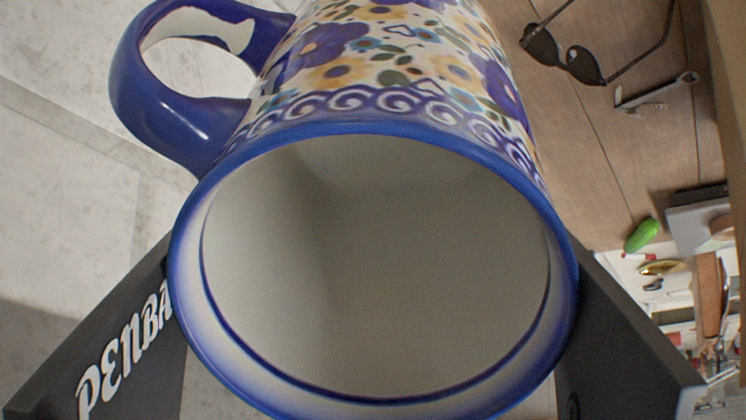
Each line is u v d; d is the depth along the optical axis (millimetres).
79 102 313
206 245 127
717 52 478
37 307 273
